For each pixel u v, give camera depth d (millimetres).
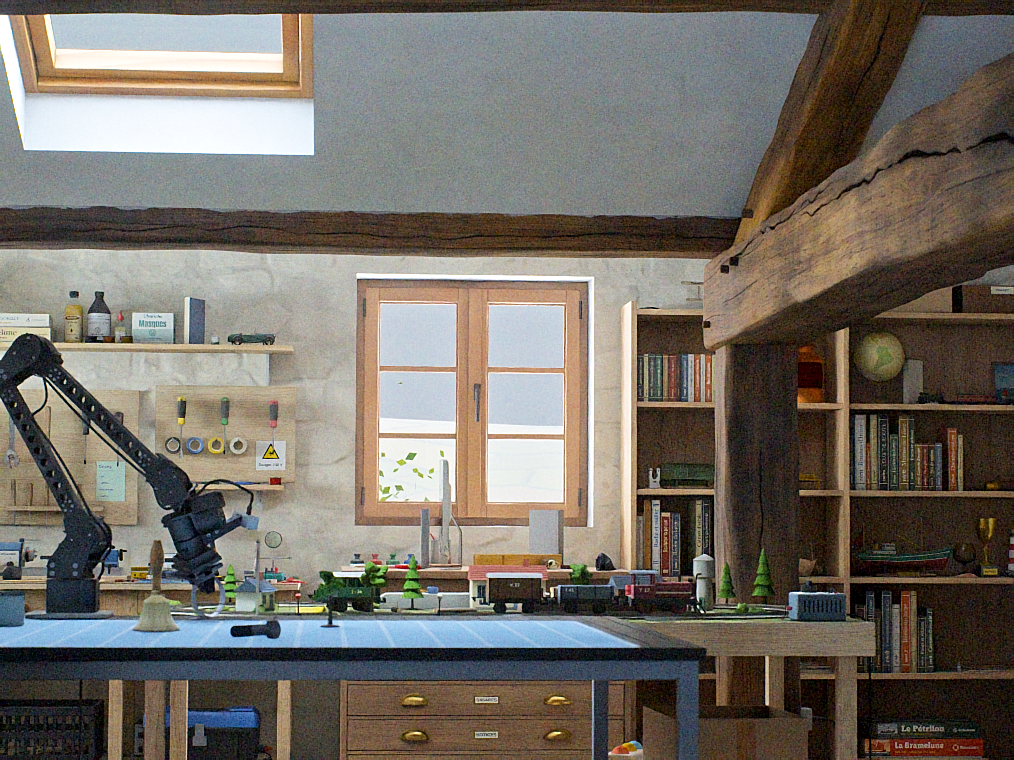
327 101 6070
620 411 8743
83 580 4591
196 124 6296
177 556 4642
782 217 5707
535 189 6518
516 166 6400
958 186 4118
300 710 8601
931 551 8627
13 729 8313
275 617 4658
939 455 8569
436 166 6389
